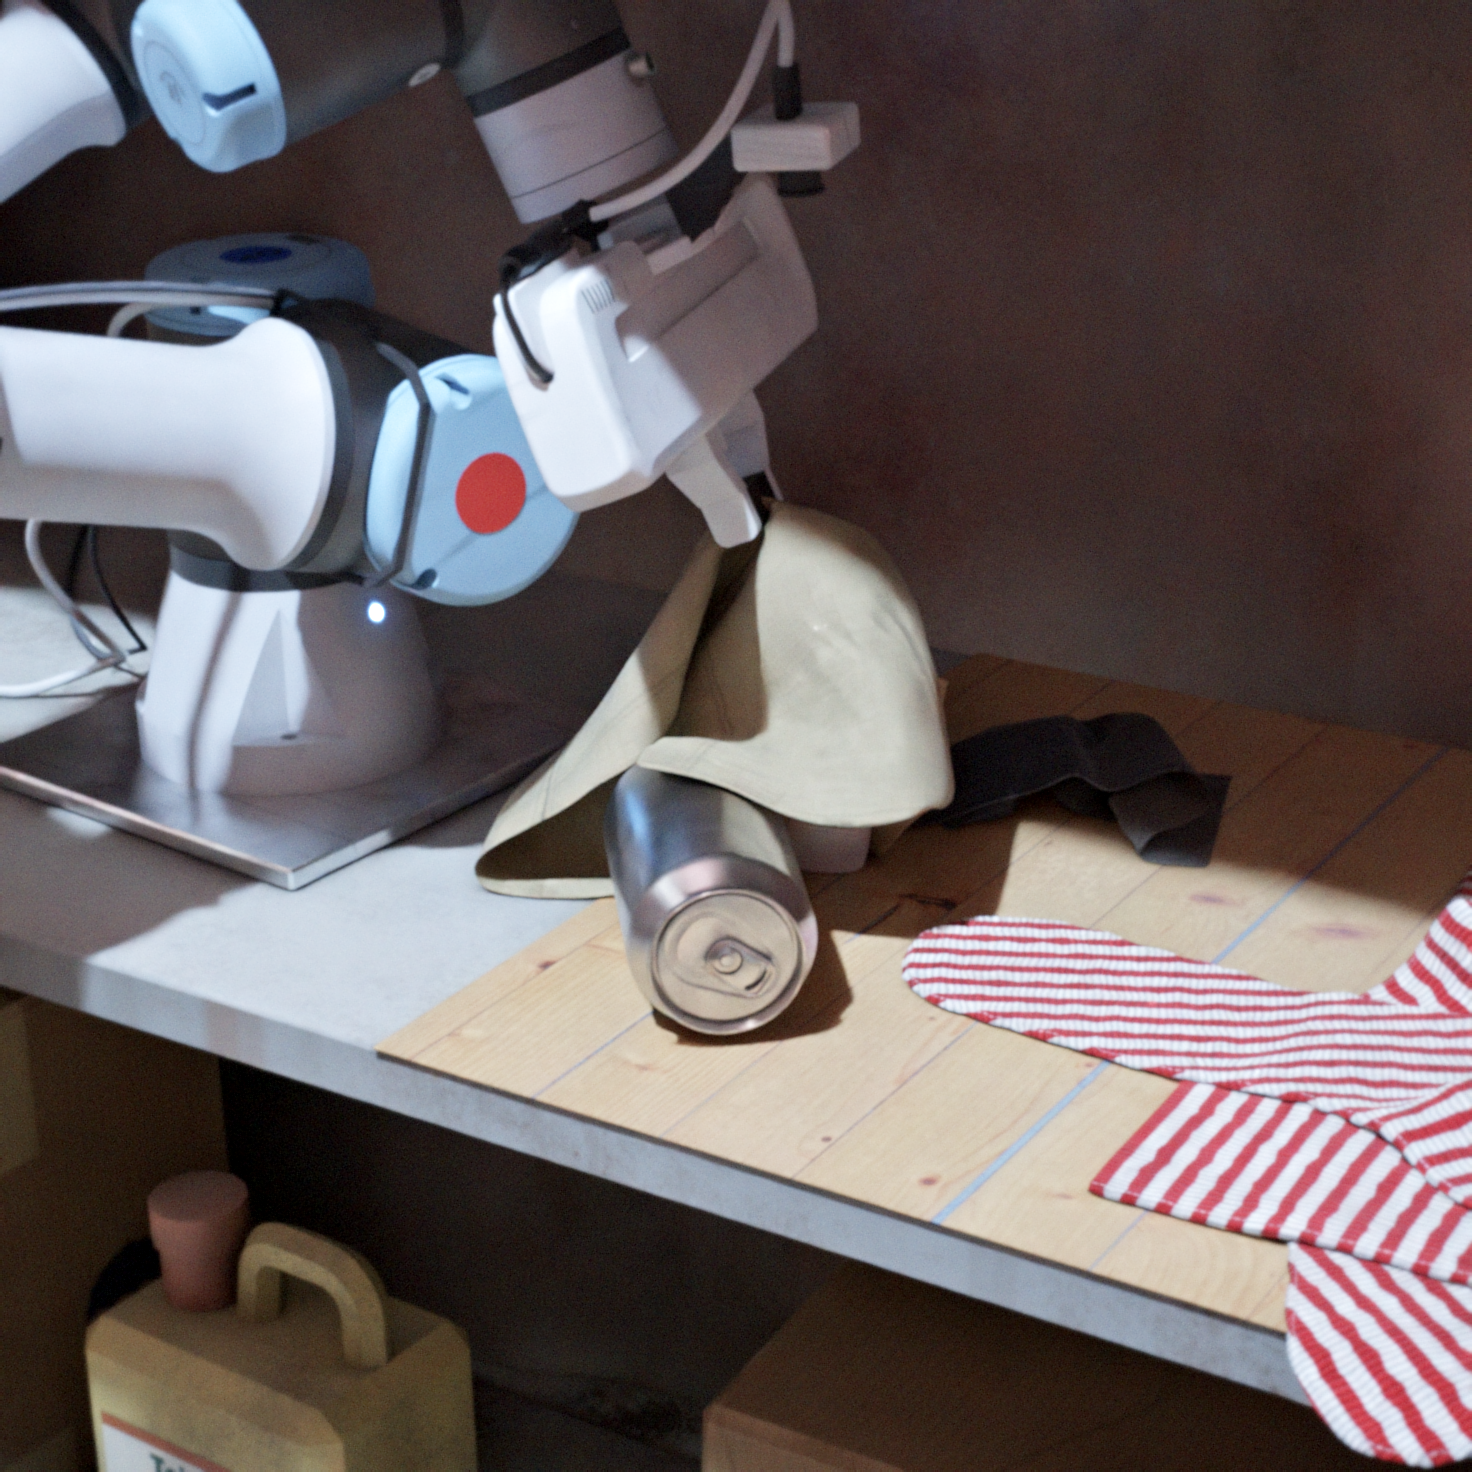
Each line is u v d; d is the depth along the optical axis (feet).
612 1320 5.912
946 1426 3.720
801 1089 3.409
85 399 3.429
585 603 4.854
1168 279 4.554
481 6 3.515
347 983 3.670
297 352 3.596
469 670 4.599
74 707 4.493
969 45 4.528
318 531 3.613
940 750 3.696
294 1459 4.482
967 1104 3.372
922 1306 3.960
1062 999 3.567
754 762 3.709
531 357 3.431
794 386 4.856
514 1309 5.957
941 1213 3.166
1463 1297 2.985
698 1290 5.762
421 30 3.478
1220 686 4.703
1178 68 4.430
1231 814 4.064
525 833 4.008
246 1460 4.552
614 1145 3.371
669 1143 3.325
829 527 3.764
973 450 4.765
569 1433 5.612
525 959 3.714
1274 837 3.995
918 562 4.859
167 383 3.501
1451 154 4.144
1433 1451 2.814
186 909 3.864
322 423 3.563
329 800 4.090
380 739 4.131
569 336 3.437
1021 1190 3.205
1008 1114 3.350
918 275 4.681
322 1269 4.542
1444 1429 2.826
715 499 3.746
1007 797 4.013
